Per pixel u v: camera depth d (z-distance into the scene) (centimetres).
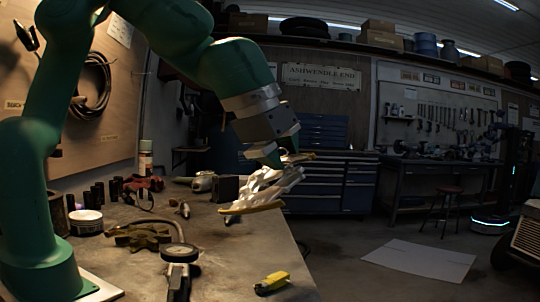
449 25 402.1
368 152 307.5
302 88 345.3
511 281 133.7
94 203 71.3
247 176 137.8
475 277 156.0
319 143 306.3
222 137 268.8
